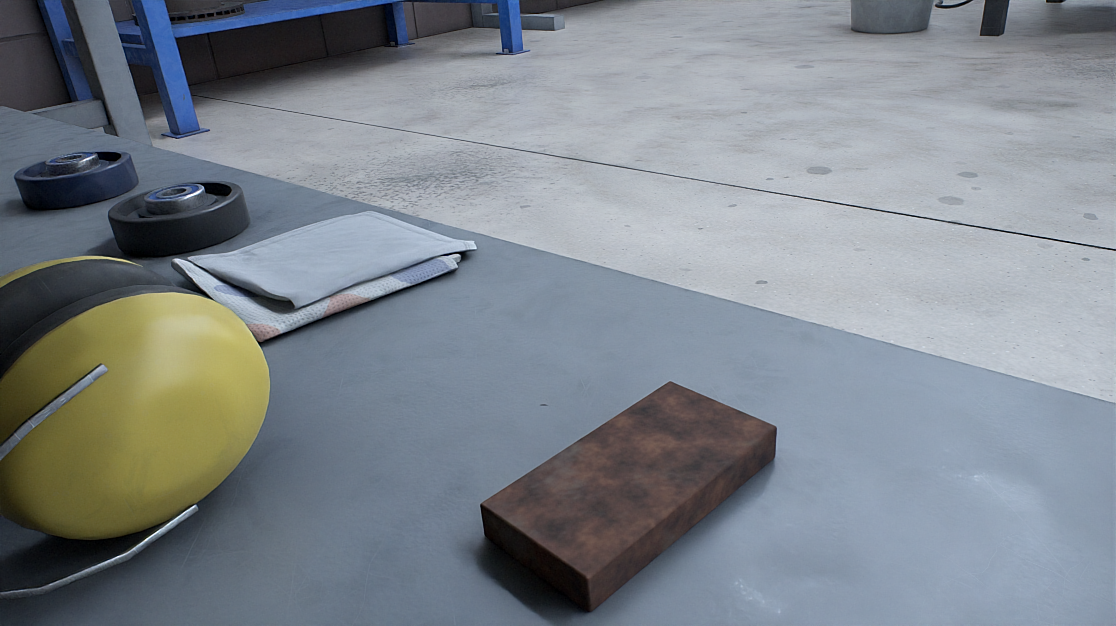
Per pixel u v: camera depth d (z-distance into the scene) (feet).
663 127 5.204
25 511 0.819
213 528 0.946
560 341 1.293
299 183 4.665
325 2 7.589
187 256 1.766
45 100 7.145
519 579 0.838
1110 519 0.853
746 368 1.178
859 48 7.209
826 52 7.153
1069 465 0.935
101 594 0.863
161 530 0.908
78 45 3.991
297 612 0.820
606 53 7.978
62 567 0.905
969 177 3.908
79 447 0.814
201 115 6.675
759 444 0.944
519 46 8.396
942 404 1.061
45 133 3.074
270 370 1.278
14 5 6.801
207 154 5.454
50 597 0.864
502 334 1.329
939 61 6.439
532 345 1.288
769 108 5.453
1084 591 0.771
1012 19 8.017
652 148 4.780
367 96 6.886
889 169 4.106
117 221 1.762
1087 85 5.377
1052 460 0.945
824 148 4.521
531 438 1.061
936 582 0.794
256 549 0.908
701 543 0.865
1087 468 0.928
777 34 8.257
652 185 4.156
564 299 1.431
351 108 6.481
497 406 1.136
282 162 5.119
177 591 0.859
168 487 0.888
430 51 8.976
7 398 0.813
